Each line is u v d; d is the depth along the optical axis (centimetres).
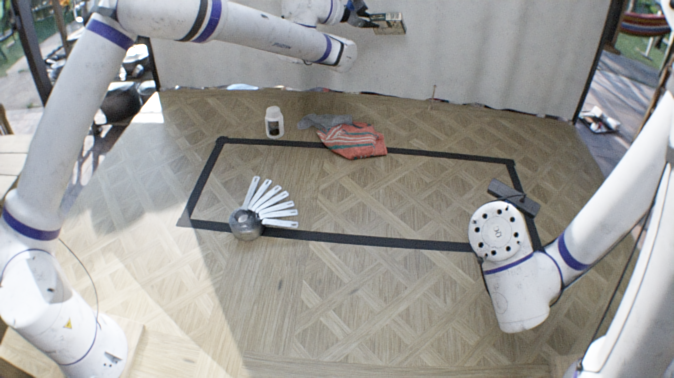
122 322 75.5
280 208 98.2
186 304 82.0
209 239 96.0
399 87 144.7
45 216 60.0
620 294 81.0
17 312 45.1
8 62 417.8
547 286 56.3
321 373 71.7
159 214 101.8
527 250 57.2
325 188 109.9
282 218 101.7
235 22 66.6
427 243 96.0
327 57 97.4
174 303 82.0
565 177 115.7
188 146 124.0
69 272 85.4
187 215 101.7
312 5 99.5
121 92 230.4
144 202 105.0
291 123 133.1
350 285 87.2
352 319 80.9
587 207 51.8
